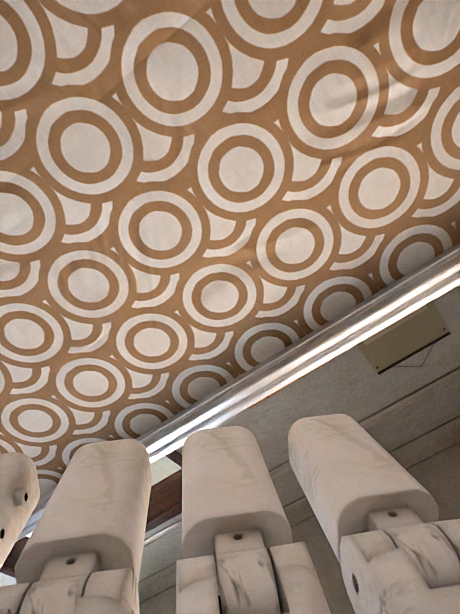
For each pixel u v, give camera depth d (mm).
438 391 1763
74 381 541
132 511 59
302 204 441
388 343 1583
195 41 353
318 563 1875
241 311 508
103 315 491
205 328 516
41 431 584
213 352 538
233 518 54
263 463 69
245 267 475
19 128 376
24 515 70
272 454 1858
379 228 466
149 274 468
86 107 372
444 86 392
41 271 453
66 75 357
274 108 388
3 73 352
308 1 346
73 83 361
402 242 478
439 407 1819
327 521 60
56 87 361
